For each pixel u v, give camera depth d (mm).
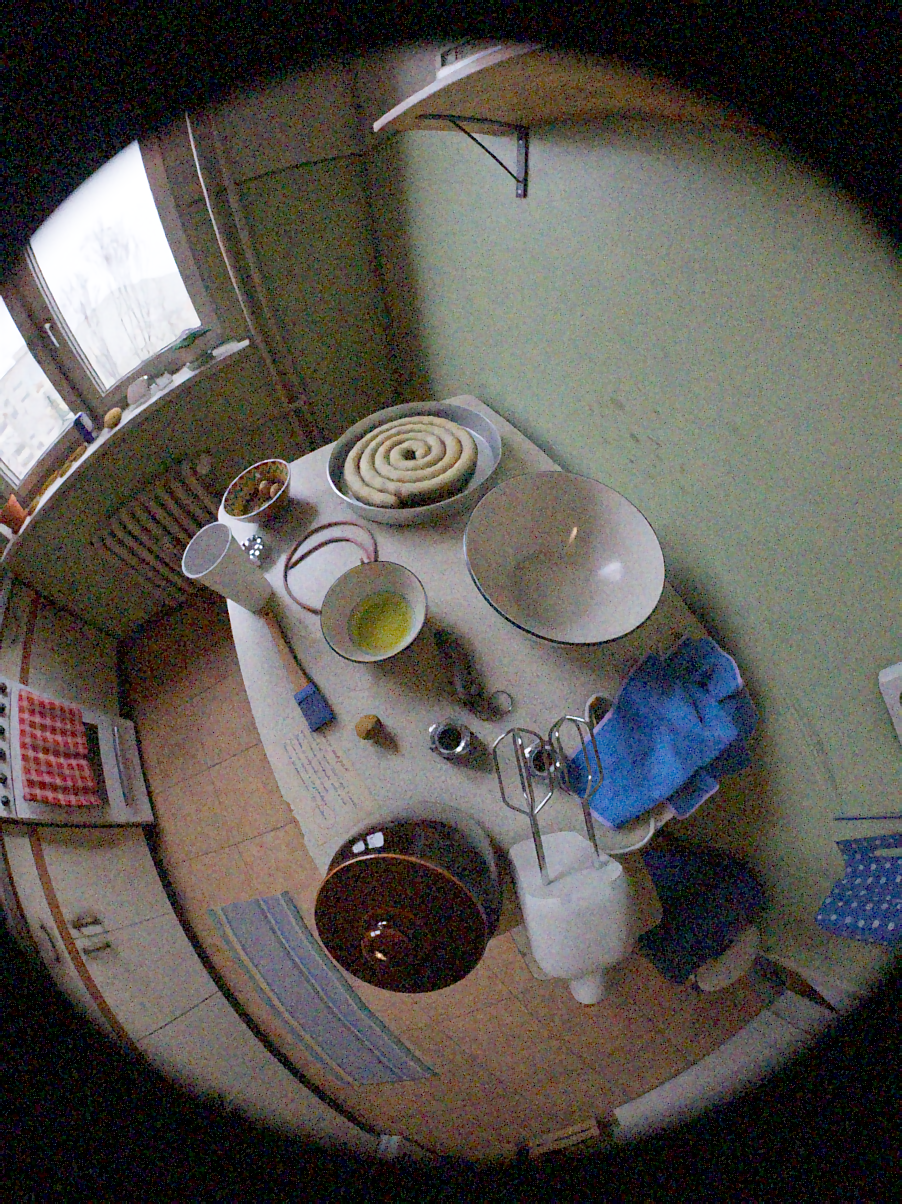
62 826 381
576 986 128
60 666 684
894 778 136
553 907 155
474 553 405
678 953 362
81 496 621
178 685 1137
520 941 445
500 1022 540
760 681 367
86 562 786
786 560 270
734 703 341
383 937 128
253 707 393
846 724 223
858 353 87
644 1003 509
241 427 917
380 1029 506
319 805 338
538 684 404
